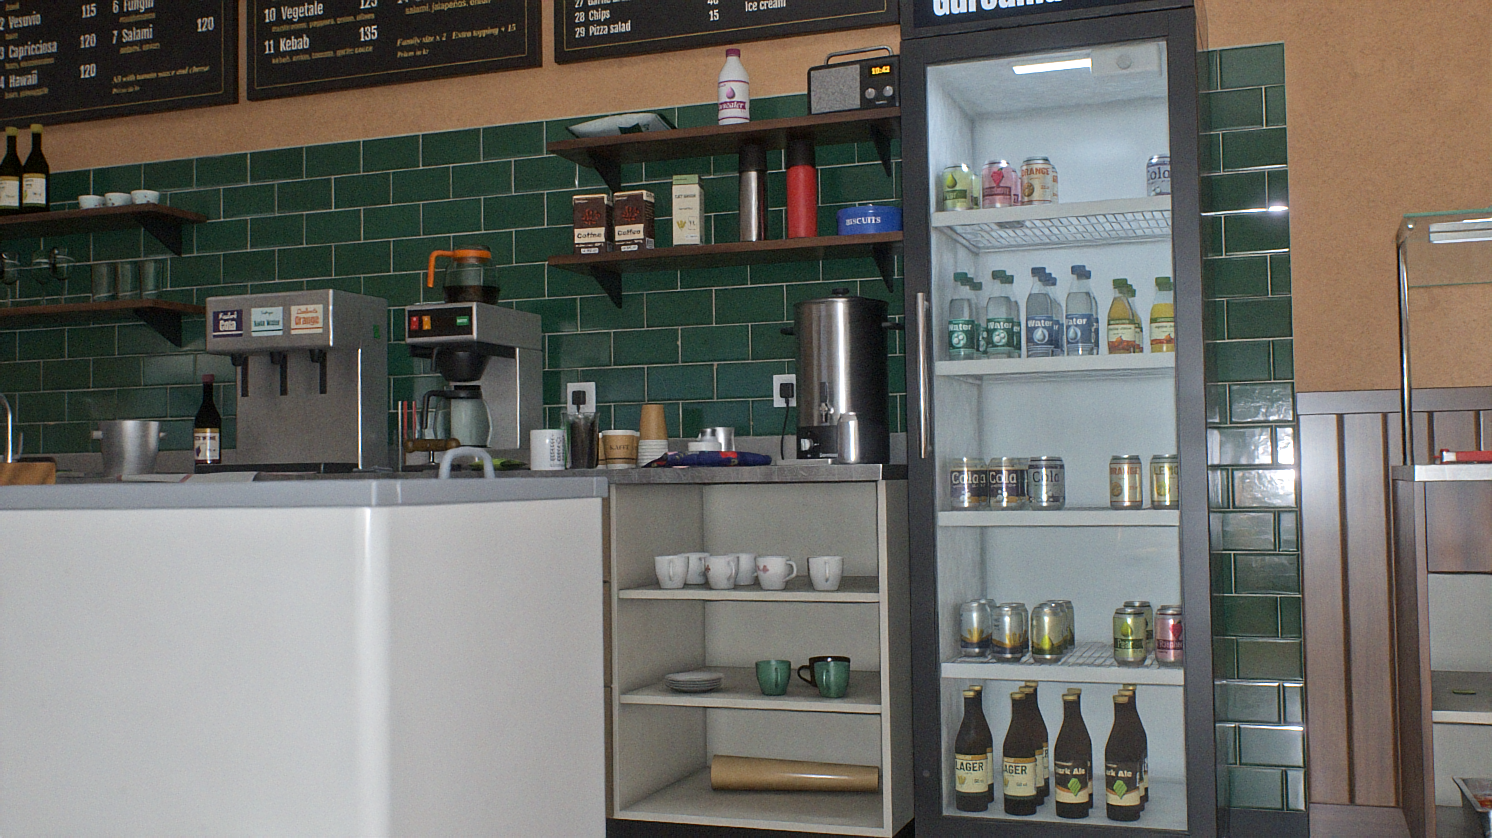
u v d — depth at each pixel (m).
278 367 4.245
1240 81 3.575
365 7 4.380
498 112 4.263
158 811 1.750
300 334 4.068
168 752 1.748
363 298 4.175
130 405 4.670
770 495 3.925
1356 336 3.472
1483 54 3.401
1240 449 3.547
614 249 3.951
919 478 3.145
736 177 4.006
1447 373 3.404
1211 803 2.925
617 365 4.107
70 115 4.744
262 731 1.704
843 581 3.643
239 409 4.285
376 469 3.712
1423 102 3.440
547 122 4.205
